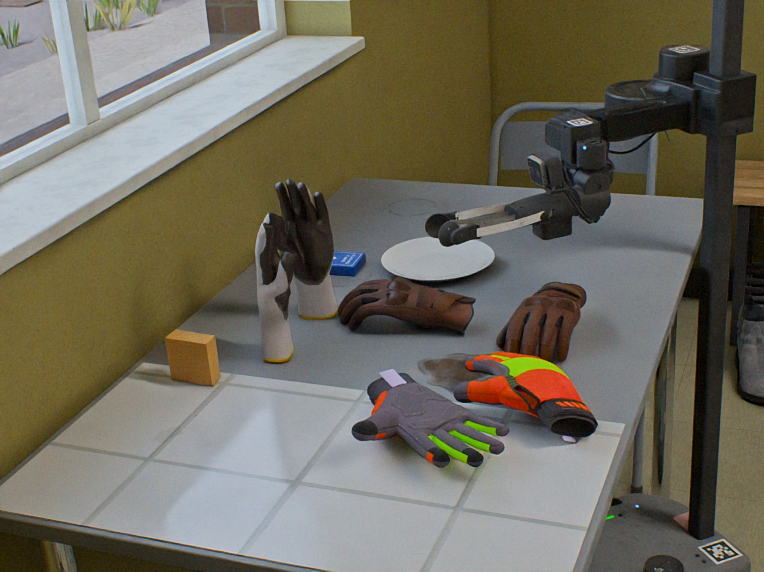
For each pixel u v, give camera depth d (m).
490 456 1.518
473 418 1.550
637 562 2.228
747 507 2.636
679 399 3.088
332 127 2.511
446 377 1.721
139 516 1.443
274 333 1.775
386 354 1.802
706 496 2.245
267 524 1.411
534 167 1.804
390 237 2.245
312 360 1.799
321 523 1.406
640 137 2.818
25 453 1.623
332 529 1.394
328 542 1.371
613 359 1.742
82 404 1.740
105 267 1.765
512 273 2.053
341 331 1.885
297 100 2.338
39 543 1.544
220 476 1.514
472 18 3.377
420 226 2.288
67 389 1.702
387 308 1.838
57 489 1.510
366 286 1.893
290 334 1.821
